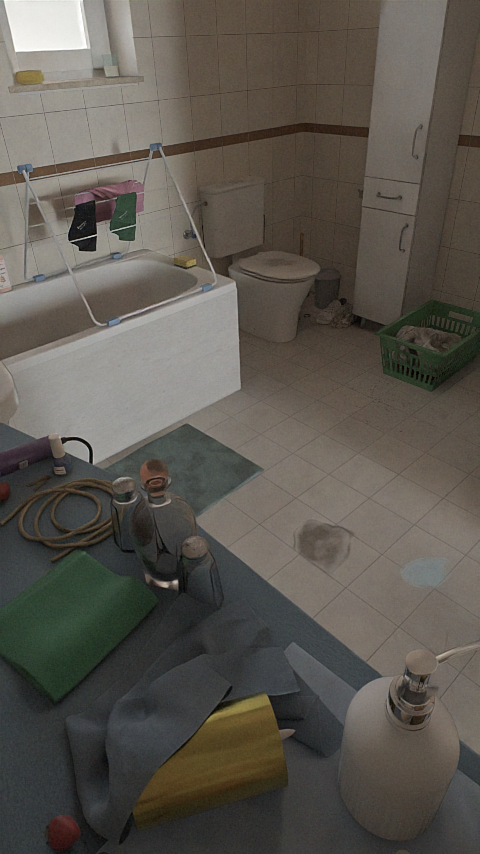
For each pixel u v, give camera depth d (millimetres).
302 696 534
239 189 3004
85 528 731
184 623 608
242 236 3167
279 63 3010
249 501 2097
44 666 550
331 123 3171
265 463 2283
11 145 2263
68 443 2182
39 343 2621
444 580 1757
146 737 440
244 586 651
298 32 3012
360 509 2038
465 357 2806
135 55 2459
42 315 2584
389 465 2241
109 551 705
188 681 489
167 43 2536
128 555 698
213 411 2623
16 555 705
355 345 3131
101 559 694
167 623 608
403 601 1698
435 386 2689
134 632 605
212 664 534
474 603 1682
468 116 2610
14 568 687
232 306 2498
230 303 2482
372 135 2684
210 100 2812
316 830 446
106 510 768
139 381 2302
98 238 2700
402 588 1738
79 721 514
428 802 394
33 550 711
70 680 548
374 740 394
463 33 2359
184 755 429
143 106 2581
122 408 2299
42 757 501
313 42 3042
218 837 445
